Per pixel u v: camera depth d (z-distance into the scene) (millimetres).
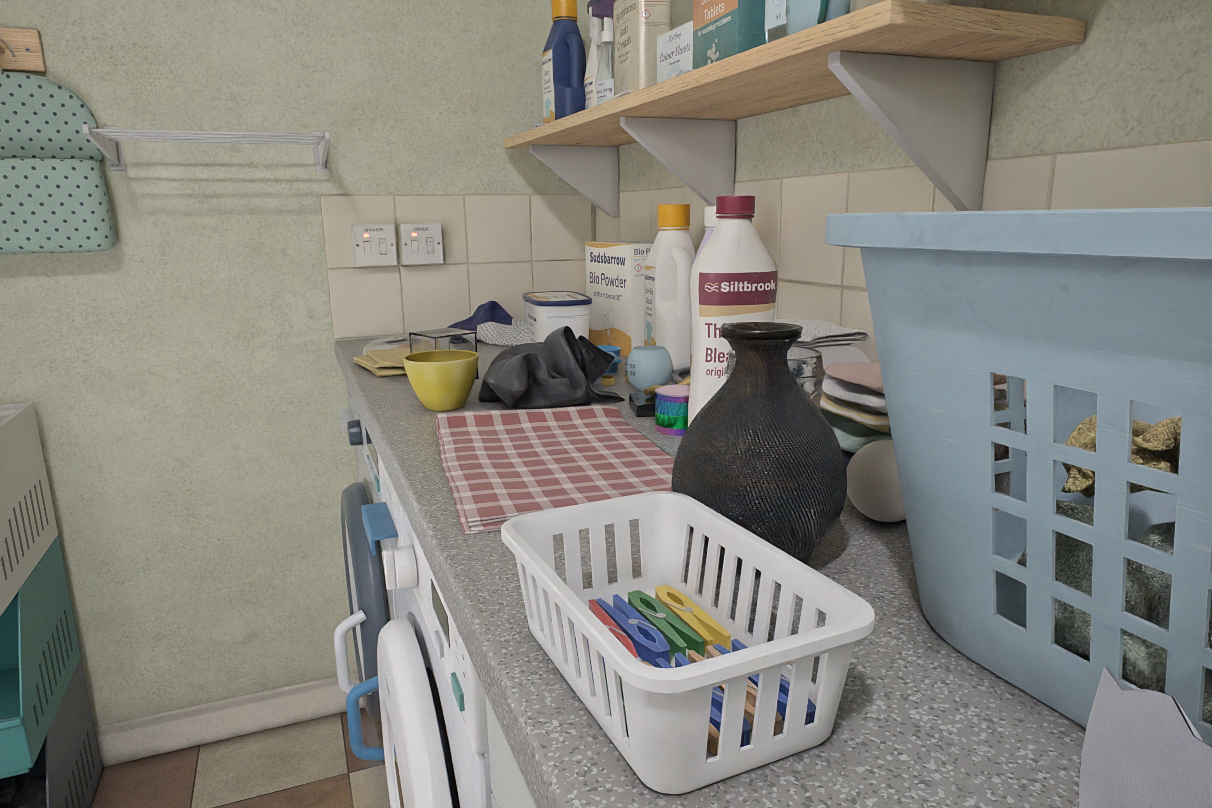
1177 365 301
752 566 447
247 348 1657
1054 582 381
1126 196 704
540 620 457
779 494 516
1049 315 345
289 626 1815
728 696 338
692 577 504
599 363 1183
